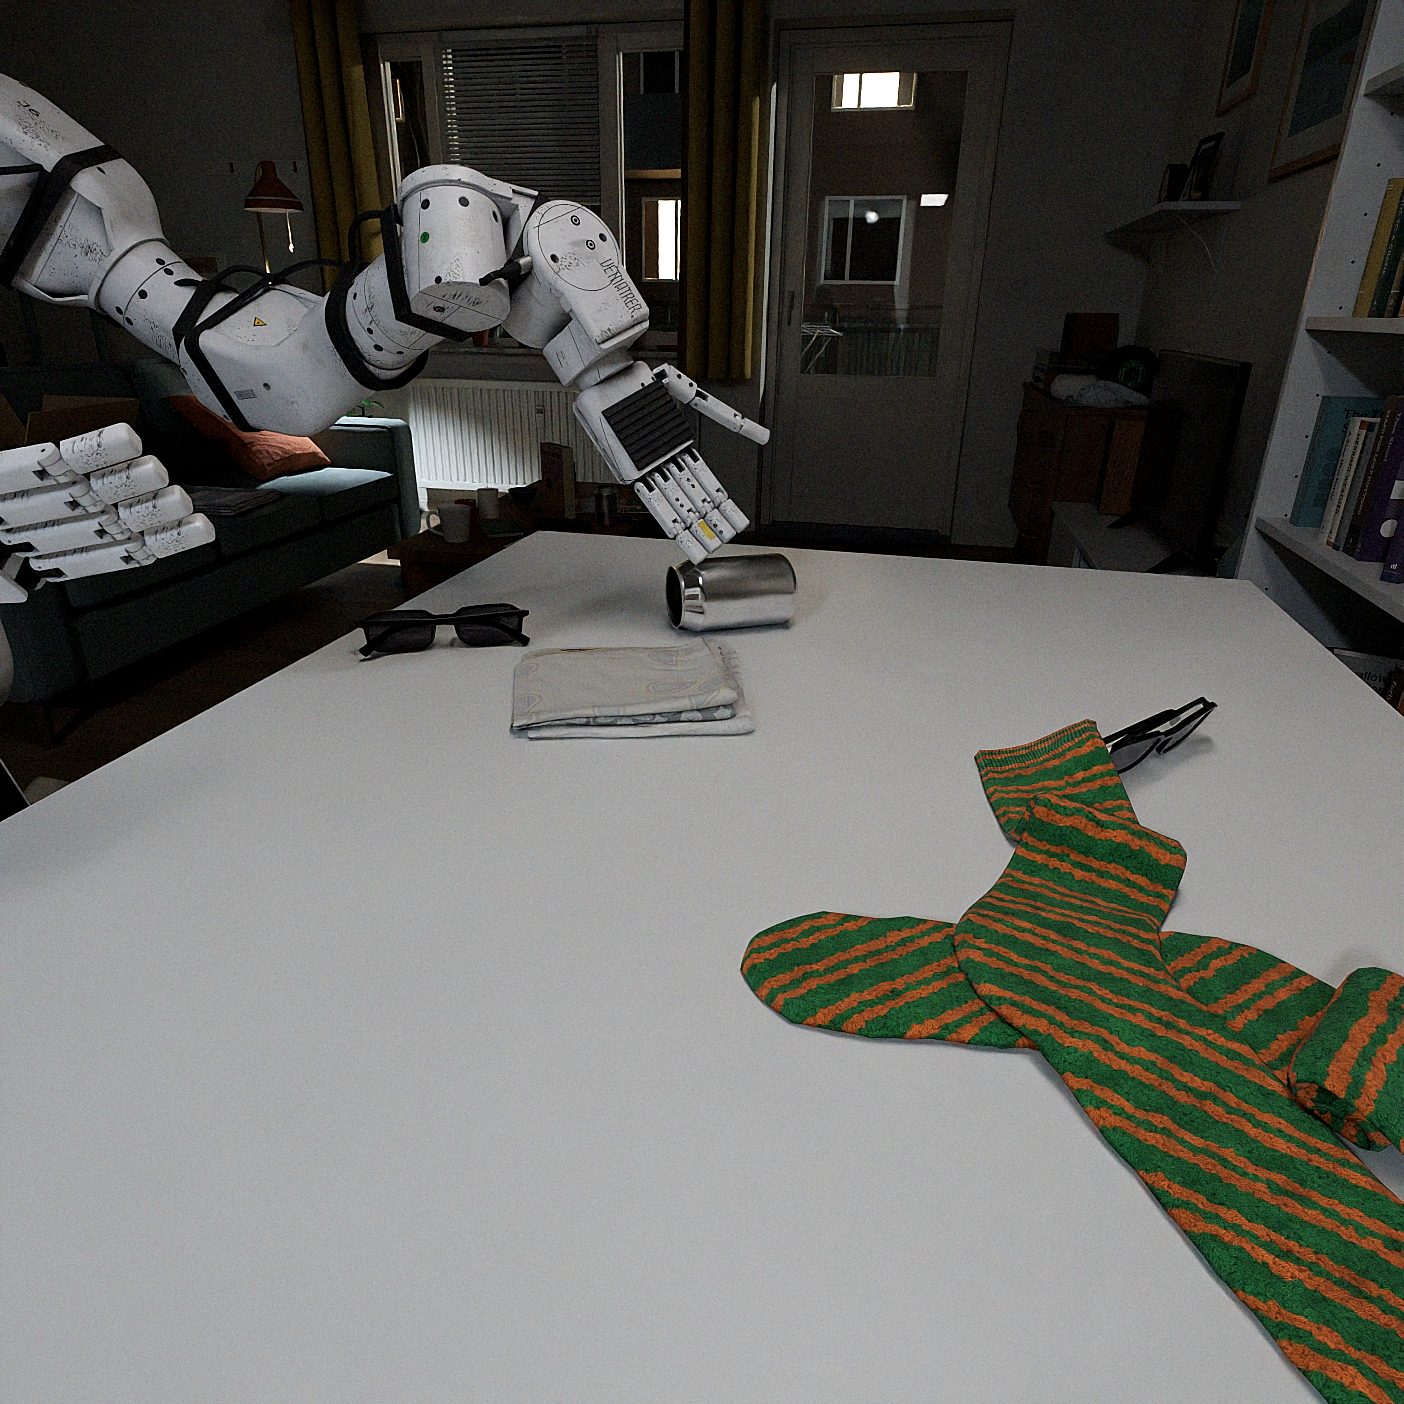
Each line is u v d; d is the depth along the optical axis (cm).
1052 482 308.8
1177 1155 32.5
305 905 46.4
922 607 94.3
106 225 84.1
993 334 407.0
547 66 416.6
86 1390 25.7
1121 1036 36.8
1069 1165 32.9
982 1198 31.6
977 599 97.2
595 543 117.6
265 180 351.7
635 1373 26.3
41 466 40.5
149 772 59.1
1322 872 50.4
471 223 70.6
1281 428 151.9
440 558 241.1
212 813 54.5
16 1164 32.3
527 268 71.9
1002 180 384.5
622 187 431.7
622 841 52.3
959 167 405.5
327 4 390.6
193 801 55.8
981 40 384.3
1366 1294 27.9
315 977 41.4
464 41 418.8
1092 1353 27.0
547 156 429.7
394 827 53.4
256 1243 29.7
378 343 78.2
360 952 43.1
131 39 436.8
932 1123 34.5
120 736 236.0
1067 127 372.9
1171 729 60.7
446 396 460.1
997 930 42.9
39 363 319.3
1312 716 70.1
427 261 70.0
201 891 47.3
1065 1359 26.8
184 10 426.9
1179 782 59.9
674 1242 30.0
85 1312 27.6
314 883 48.1
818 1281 28.8
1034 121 374.5
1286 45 253.1
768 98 391.0
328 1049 37.5
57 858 49.9
